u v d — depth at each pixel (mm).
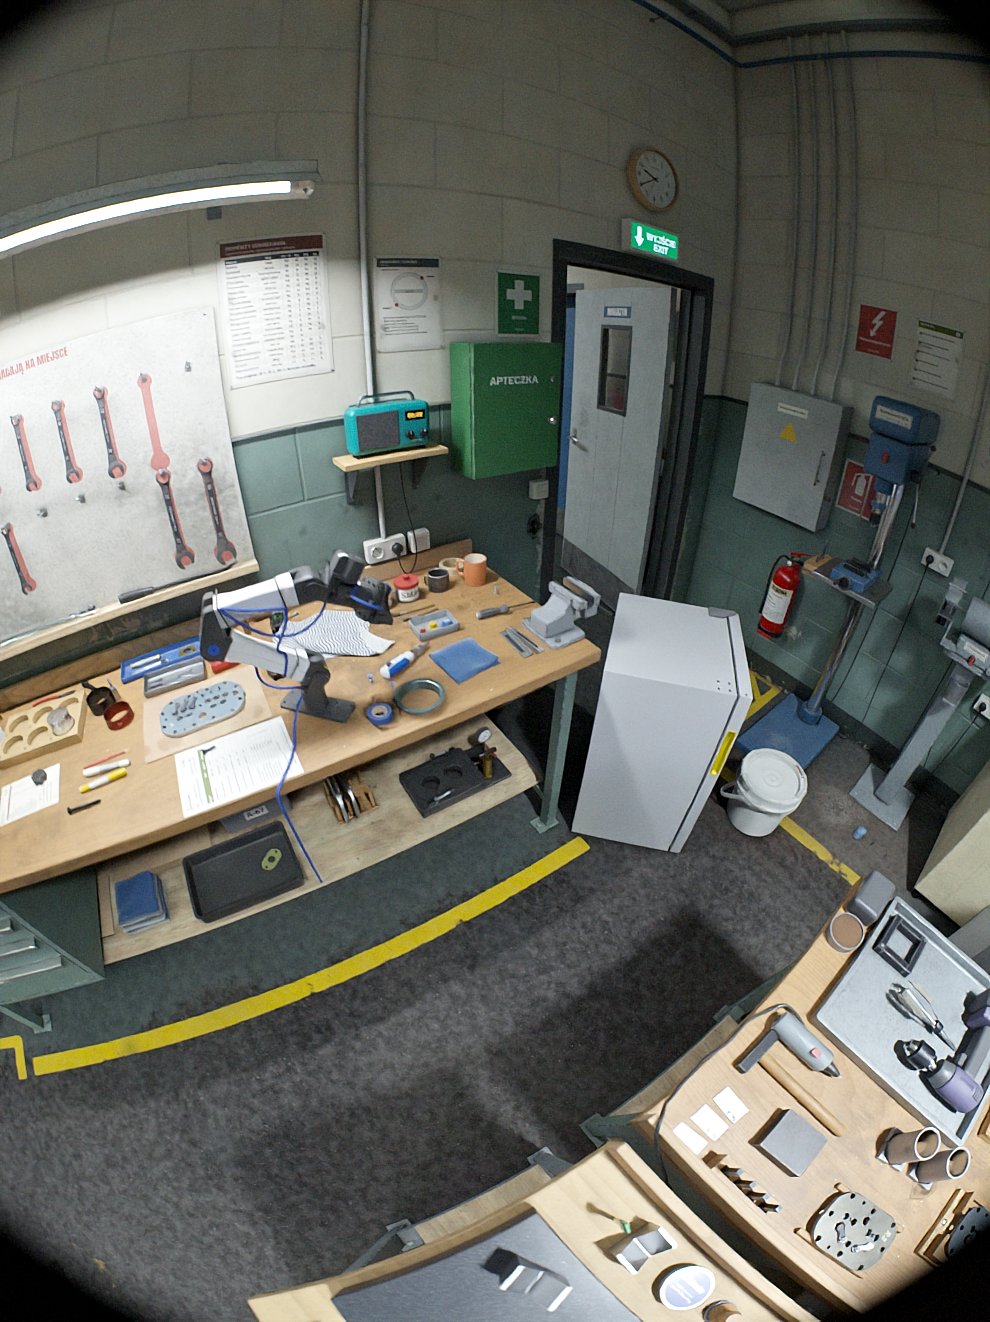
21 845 761
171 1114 857
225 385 1168
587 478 3183
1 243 452
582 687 2647
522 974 1412
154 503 1198
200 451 1208
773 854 1726
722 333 2085
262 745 1098
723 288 1936
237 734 1123
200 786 981
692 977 1351
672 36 1007
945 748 1720
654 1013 1260
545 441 1692
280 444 1349
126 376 982
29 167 497
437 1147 917
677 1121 476
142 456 1115
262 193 758
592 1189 381
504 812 1988
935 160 804
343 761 1080
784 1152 375
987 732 1505
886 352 1471
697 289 1919
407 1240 583
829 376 1760
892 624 1880
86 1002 1093
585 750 2271
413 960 1450
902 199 1040
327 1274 516
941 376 1300
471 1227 339
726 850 1771
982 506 1338
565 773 2159
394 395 1465
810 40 803
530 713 2485
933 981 551
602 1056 1155
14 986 816
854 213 1246
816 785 1997
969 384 1206
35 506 980
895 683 1927
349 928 1537
